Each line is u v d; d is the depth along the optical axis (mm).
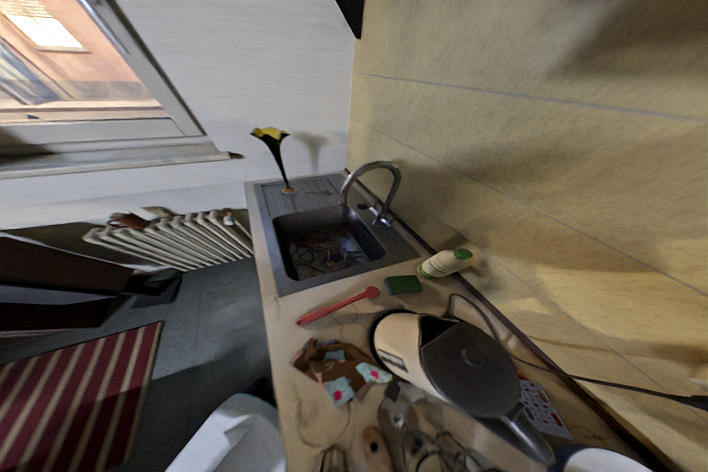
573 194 239
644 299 218
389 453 268
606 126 197
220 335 1074
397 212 647
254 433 625
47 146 597
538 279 315
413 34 352
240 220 1091
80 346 1000
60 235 803
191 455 543
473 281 448
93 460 725
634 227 205
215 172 760
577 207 240
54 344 1010
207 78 500
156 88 543
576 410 310
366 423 290
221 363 976
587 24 185
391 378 305
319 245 741
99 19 395
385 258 533
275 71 530
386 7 383
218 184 817
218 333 1081
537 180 266
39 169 537
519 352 371
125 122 591
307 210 700
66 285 733
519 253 327
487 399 170
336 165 931
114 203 746
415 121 426
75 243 868
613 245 224
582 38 190
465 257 356
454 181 392
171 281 1296
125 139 632
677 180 173
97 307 1111
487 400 169
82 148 629
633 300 226
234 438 578
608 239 226
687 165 166
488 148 309
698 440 221
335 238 806
